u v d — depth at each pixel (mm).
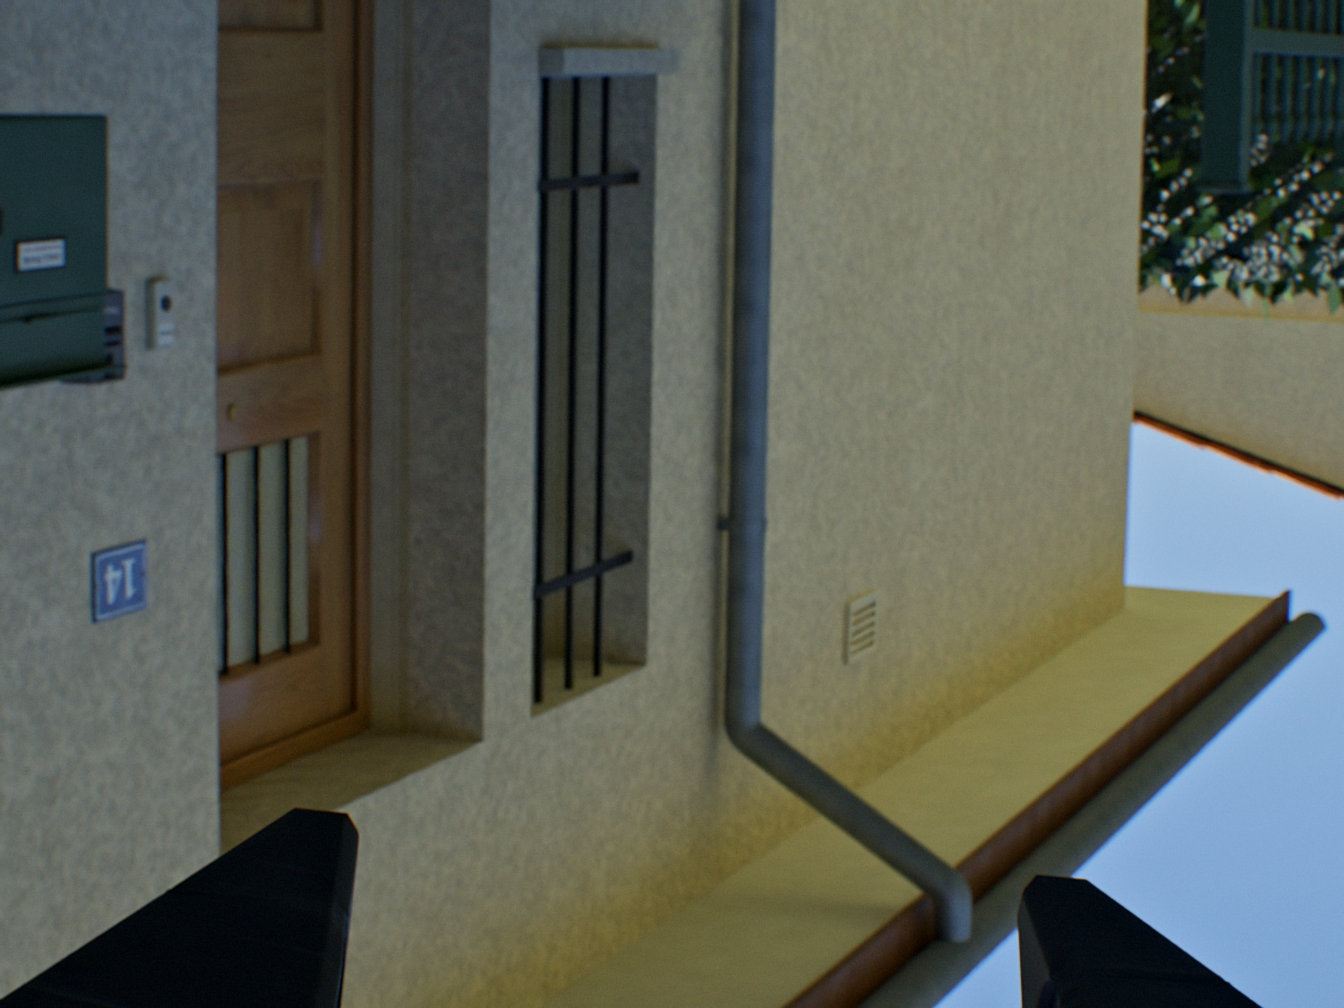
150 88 4223
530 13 5369
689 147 6118
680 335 6149
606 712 5937
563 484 6131
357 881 5000
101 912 4265
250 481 5115
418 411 5379
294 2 5095
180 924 164
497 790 5490
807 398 6895
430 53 5275
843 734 7322
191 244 4361
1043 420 8838
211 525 4477
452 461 5367
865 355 7260
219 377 4944
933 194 7676
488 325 5309
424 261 5334
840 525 7180
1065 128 8841
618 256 6017
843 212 7034
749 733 6438
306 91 5135
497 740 5474
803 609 6978
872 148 7197
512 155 5346
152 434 4303
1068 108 8858
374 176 5349
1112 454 9666
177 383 4356
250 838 177
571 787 5803
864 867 6755
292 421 5182
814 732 7118
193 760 4477
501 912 5545
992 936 6470
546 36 5439
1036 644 8956
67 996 154
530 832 5640
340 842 178
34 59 3949
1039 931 179
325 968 162
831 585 7152
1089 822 7344
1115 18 9317
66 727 4148
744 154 6260
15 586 4008
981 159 8053
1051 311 8834
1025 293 8555
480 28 5232
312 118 5163
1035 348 8697
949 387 7927
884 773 7644
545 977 5755
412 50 5287
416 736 5448
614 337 6044
